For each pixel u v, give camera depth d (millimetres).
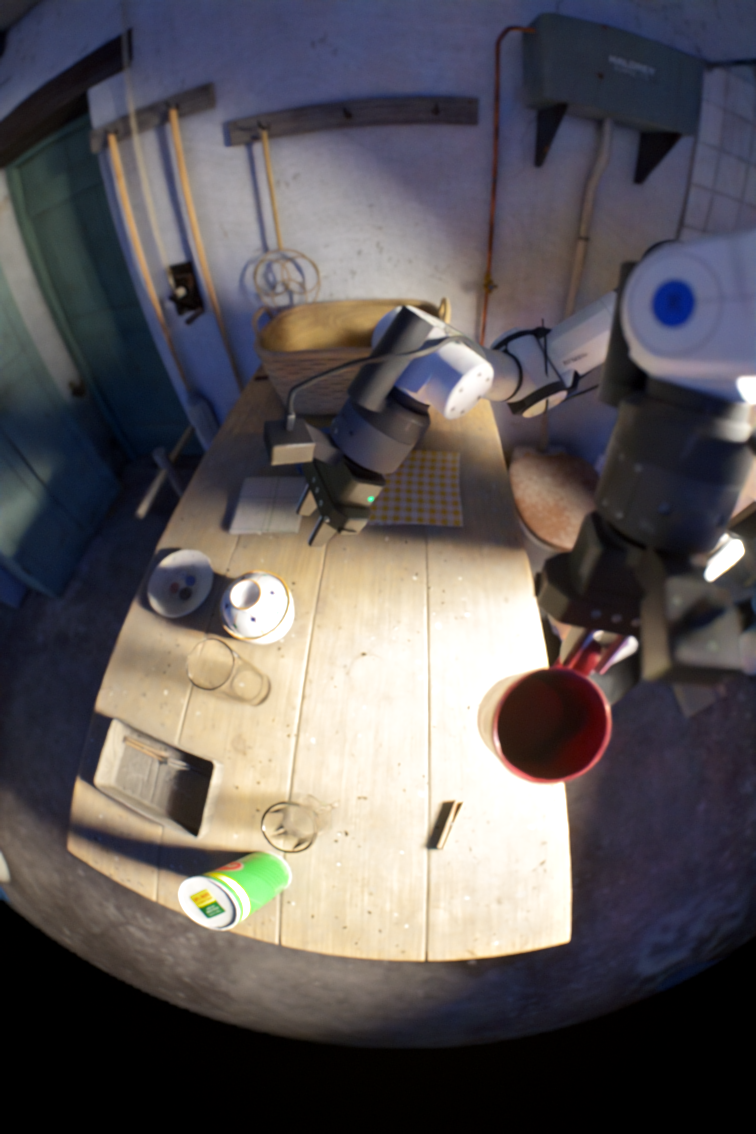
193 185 876
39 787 541
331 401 923
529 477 1285
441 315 940
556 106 621
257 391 1067
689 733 821
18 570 1085
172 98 665
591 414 1452
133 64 565
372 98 728
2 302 946
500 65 660
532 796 322
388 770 366
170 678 444
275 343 986
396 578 602
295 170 874
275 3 522
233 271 1079
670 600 121
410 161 864
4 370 1007
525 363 513
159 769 324
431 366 319
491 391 453
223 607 475
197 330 1222
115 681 420
